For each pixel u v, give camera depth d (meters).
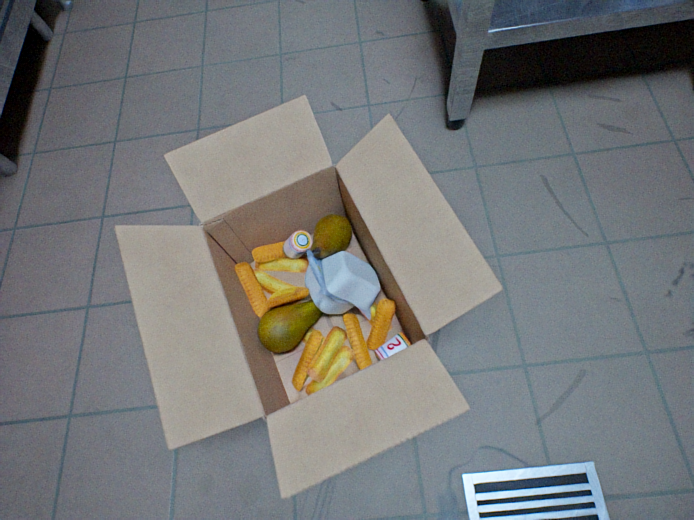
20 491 0.690
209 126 0.956
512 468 0.637
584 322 0.711
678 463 0.620
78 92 1.039
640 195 0.791
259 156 0.629
